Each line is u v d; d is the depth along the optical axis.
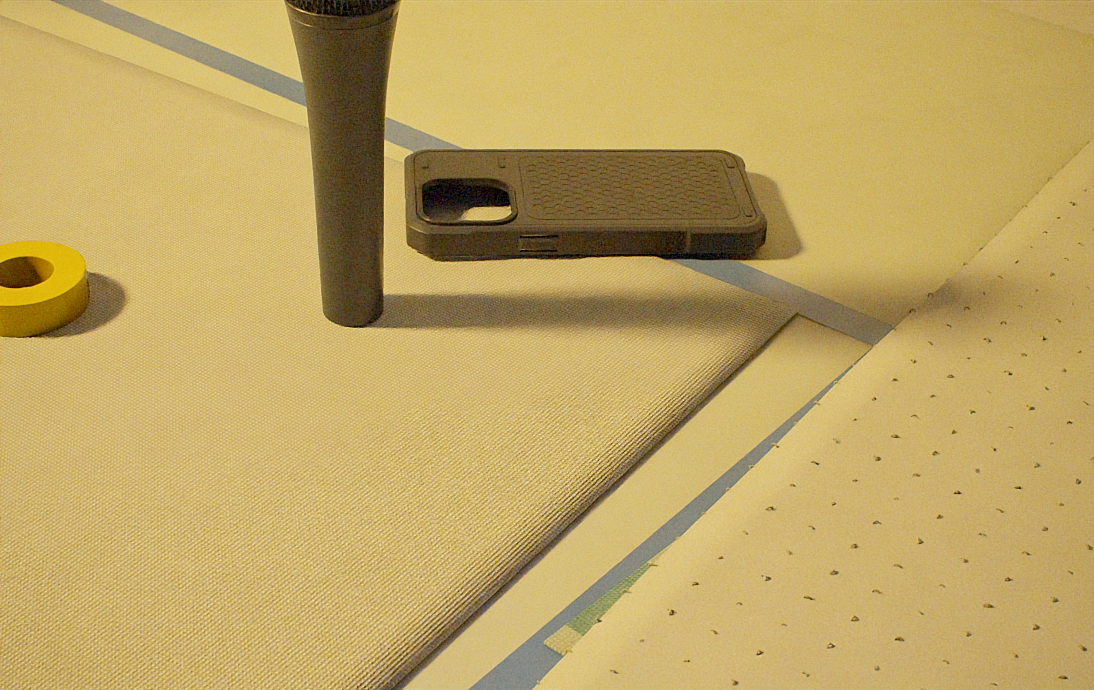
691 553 0.558
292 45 0.891
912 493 0.587
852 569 0.554
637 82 0.867
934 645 0.526
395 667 0.521
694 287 0.705
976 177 0.796
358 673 0.519
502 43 0.901
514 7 0.940
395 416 0.627
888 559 0.559
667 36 0.915
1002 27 0.941
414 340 0.668
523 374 0.651
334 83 0.612
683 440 0.623
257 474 0.597
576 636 0.535
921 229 0.754
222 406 0.629
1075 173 0.782
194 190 0.759
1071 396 0.638
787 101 0.855
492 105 0.840
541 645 0.533
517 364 0.656
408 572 0.557
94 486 0.588
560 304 0.692
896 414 0.624
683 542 0.562
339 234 0.650
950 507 0.582
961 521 0.576
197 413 0.625
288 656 0.524
